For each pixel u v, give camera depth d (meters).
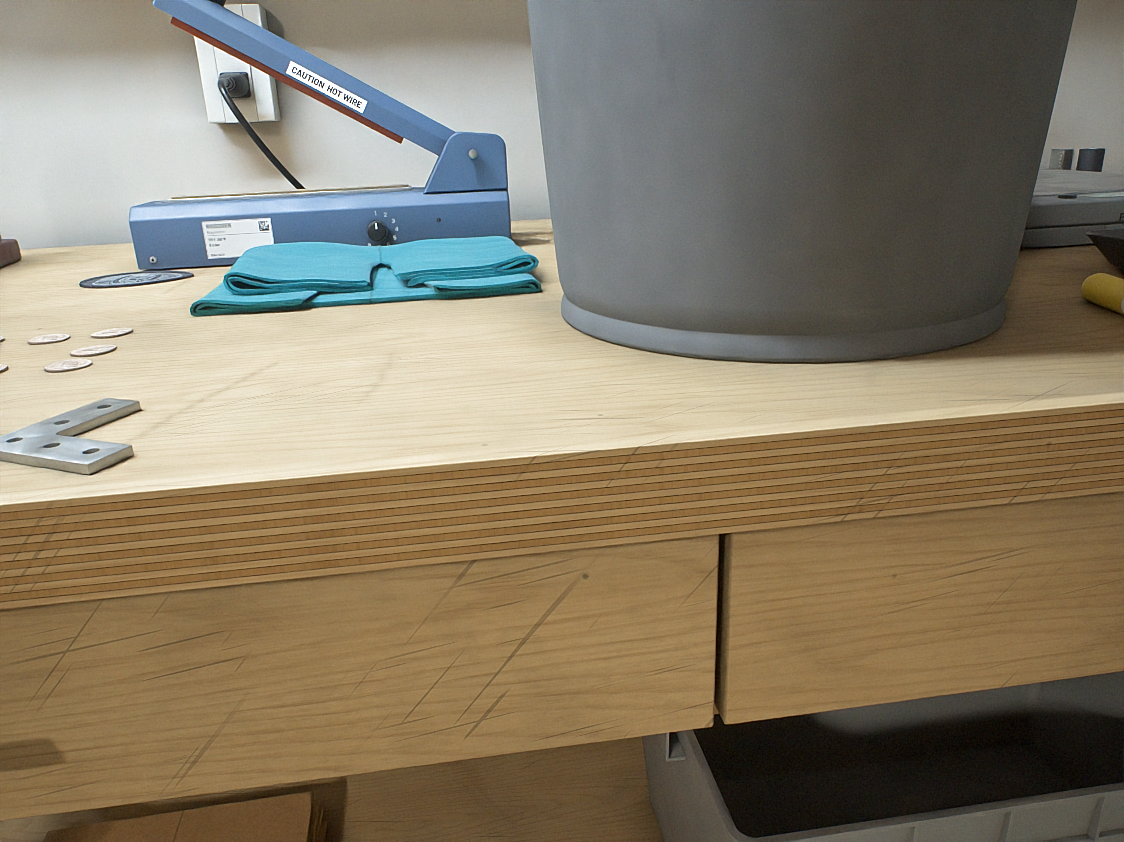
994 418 0.307
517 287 0.562
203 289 0.629
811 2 0.319
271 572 0.287
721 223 0.362
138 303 0.586
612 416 0.322
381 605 0.331
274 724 0.342
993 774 1.028
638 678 0.360
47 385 0.396
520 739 0.362
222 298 0.538
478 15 0.922
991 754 1.060
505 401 0.344
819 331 0.373
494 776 1.064
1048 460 0.317
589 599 0.344
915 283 0.367
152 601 0.317
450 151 0.734
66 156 0.910
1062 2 0.351
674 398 0.339
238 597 0.321
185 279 0.677
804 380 0.355
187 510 0.276
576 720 0.363
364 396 0.359
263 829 0.945
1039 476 0.319
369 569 0.292
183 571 0.283
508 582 0.336
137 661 0.324
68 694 0.325
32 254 0.875
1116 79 1.047
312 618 0.329
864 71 0.327
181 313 0.546
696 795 0.706
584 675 0.356
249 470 0.285
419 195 0.743
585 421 0.317
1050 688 1.036
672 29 0.341
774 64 0.330
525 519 0.294
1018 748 1.068
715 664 0.381
